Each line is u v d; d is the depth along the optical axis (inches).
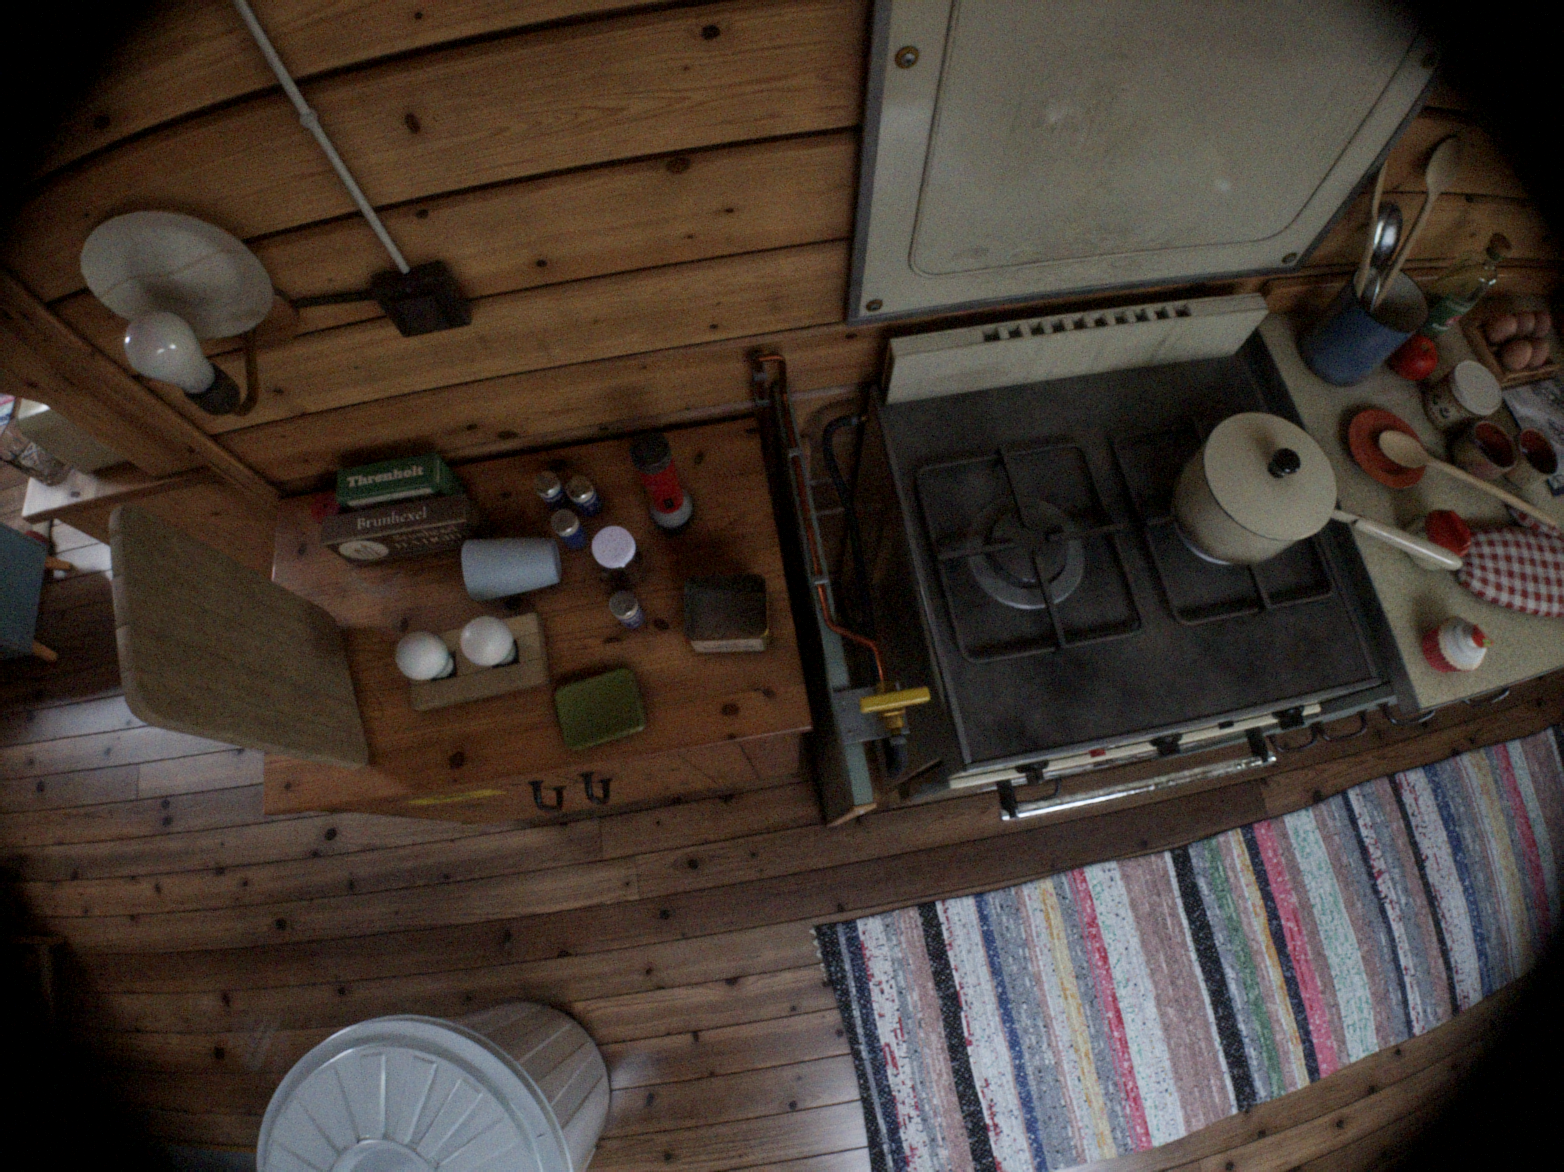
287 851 64.29
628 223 28.53
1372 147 28.44
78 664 70.80
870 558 49.20
